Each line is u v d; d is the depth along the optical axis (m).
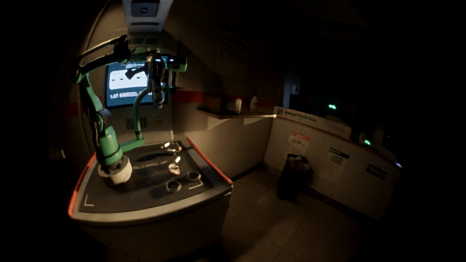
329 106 0.878
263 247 0.475
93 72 0.190
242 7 0.576
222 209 0.332
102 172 0.157
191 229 0.263
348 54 0.830
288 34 1.205
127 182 0.219
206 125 0.814
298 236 0.492
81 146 0.211
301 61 1.844
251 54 0.862
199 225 0.282
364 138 0.447
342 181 0.638
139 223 0.132
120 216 0.108
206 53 0.619
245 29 0.713
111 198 0.134
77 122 0.174
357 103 1.237
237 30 0.673
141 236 0.135
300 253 0.301
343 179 0.631
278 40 1.064
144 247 0.140
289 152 1.290
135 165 0.308
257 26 0.774
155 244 0.172
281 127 1.365
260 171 1.585
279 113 1.337
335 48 1.008
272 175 1.487
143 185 0.237
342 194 0.592
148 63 0.167
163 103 0.486
